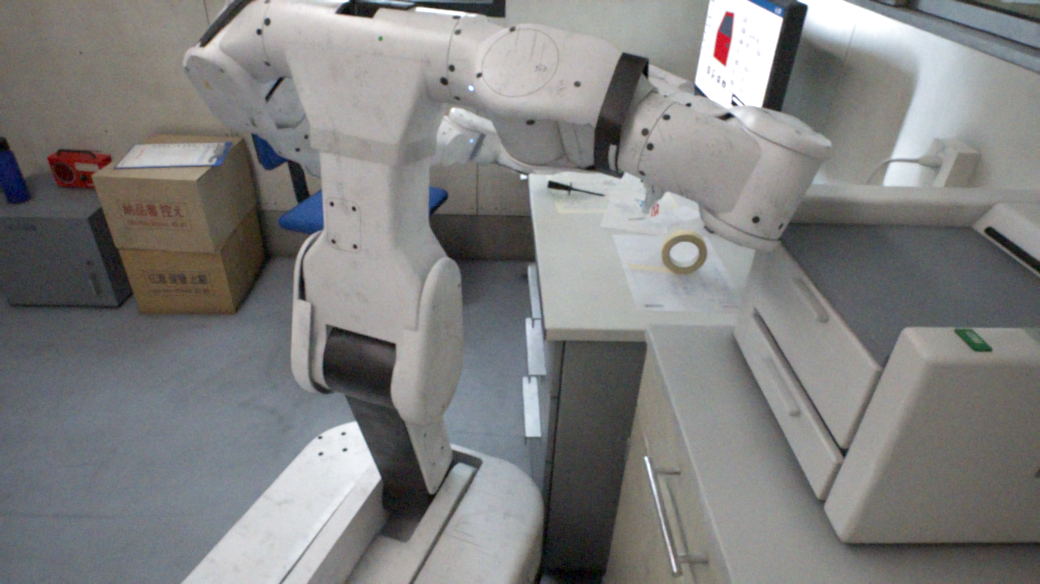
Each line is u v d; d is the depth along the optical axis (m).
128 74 2.292
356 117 0.792
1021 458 0.603
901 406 0.571
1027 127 0.995
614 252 1.354
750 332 0.893
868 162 1.413
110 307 2.360
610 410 1.241
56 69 2.275
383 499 1.274
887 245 0.776
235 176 2.339
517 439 1.892
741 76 1.574
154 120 2.384
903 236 0.798
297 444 1.840
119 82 2.306
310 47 0.776
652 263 1.321
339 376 0.959
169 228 2.155
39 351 2.136
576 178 1.679
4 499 1.643
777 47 1.381
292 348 0.960
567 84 0.651
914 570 0.654
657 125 0.647
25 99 2.327
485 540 1.157
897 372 0.577
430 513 1.187
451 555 1.129
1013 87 1.023
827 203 0.806
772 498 0.724
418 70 0.740
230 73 0.835
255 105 0.880
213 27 0.849
